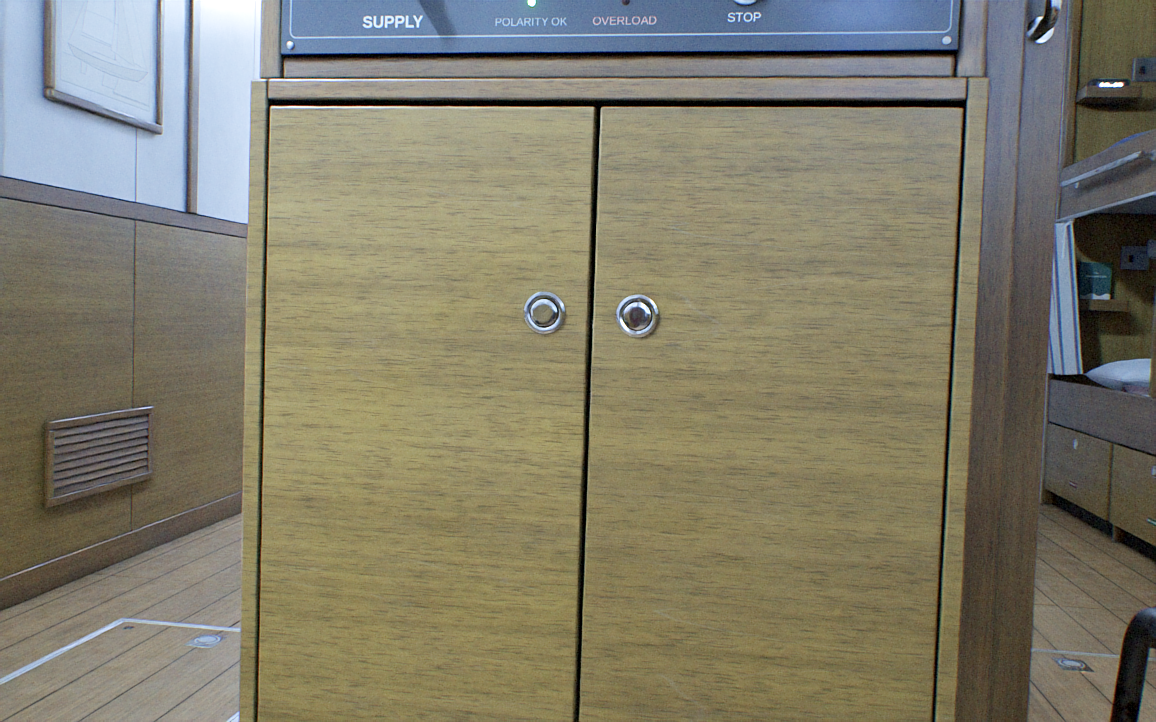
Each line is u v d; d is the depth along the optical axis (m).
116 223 2.496
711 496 0.866
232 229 3.087
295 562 0.927
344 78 0.917
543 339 0.883
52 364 2.277
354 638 0.921
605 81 0.865
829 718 0.858
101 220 2.435
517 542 0.894
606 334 0.874
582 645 0.889
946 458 0.842
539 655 0.895
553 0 0.880
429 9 0.897
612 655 0.885
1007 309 0.941
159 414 2.724
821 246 0.843
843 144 0.837
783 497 0.856
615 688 0.886
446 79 0.887
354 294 0.908
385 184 0.899
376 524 0.913
